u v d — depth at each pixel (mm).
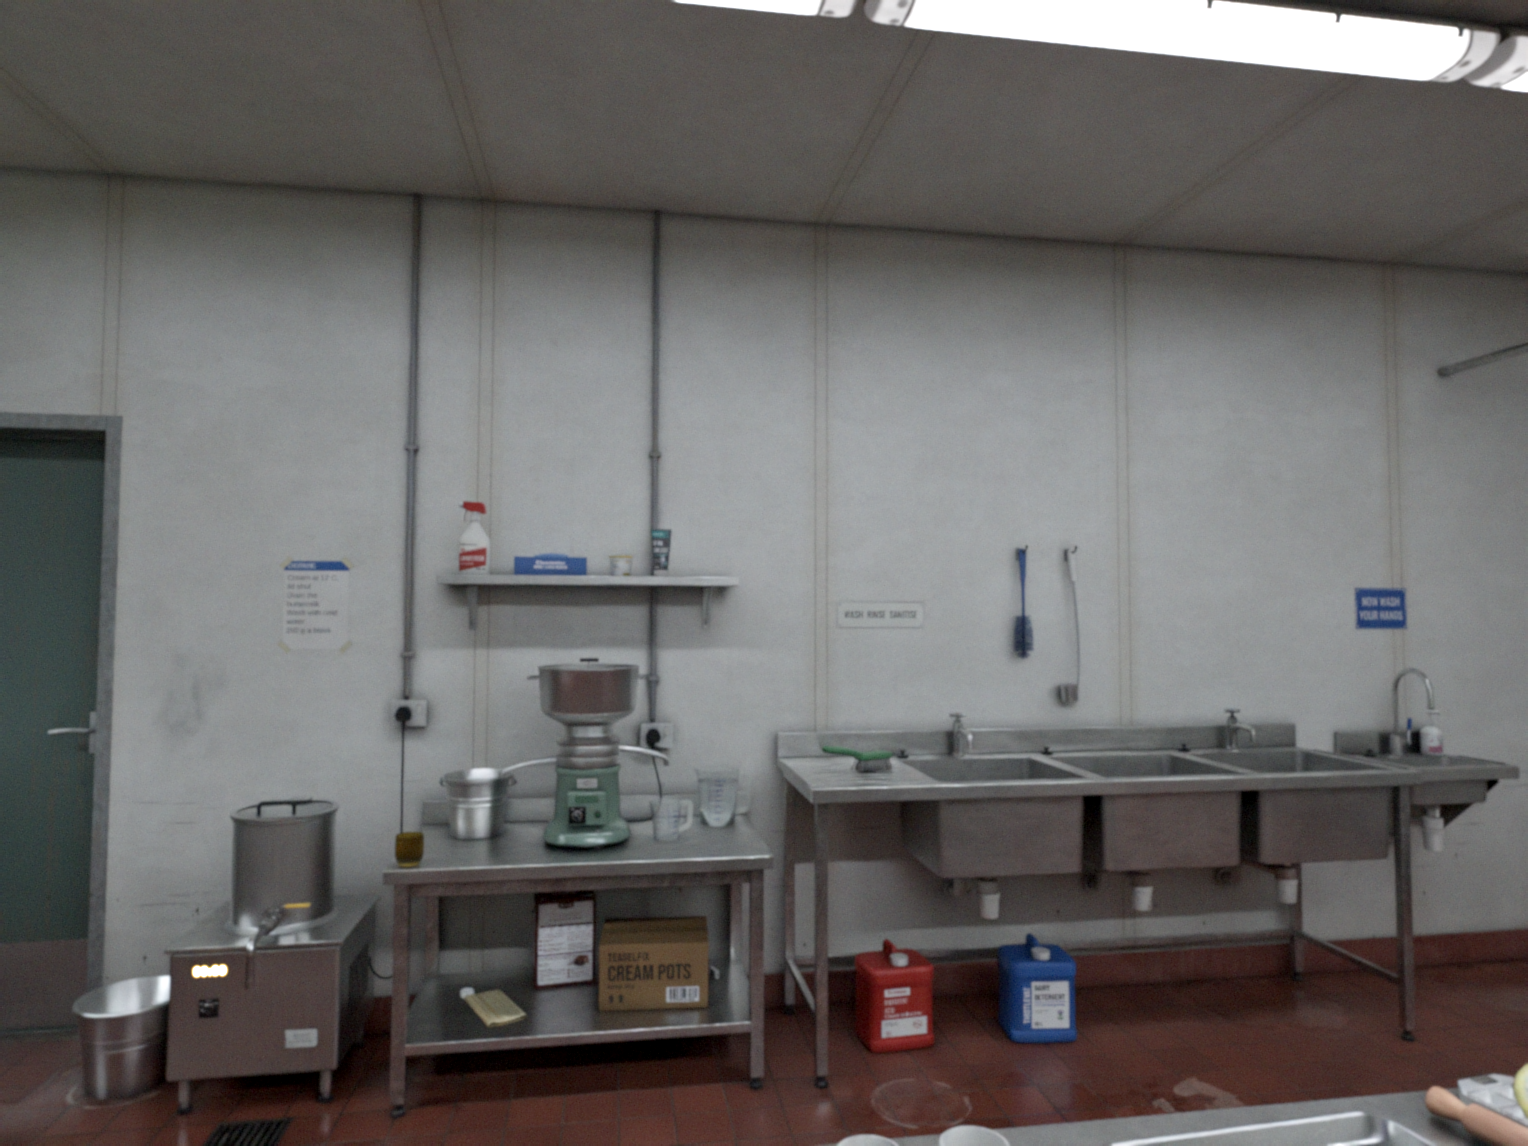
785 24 2387
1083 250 3796
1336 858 3215
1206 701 3793
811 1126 2662
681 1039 3197
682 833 3150
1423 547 3984
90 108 2800
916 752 3553
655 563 3344
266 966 2747
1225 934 3681
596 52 2510
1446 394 4035
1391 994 3590
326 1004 2768
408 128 2911
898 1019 3117
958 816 3004
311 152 3066
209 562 3225
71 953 3242
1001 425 3706
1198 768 3419
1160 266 3847
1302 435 3916
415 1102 2784
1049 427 3738
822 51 2502
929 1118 2705
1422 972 3810
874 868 3546
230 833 3198
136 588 3185
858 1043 3171
